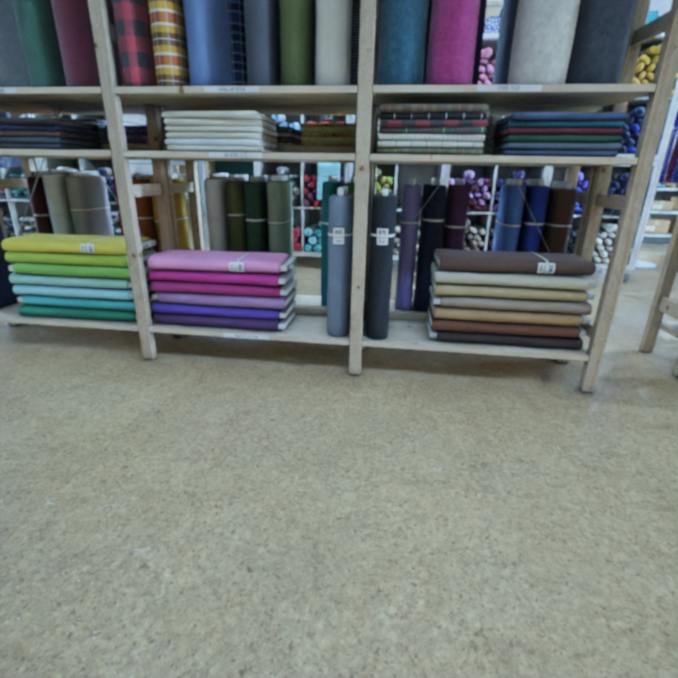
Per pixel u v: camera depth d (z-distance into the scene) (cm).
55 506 104.1
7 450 124.1
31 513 101.8
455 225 181.9
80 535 96.0
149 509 103.7
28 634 75.6
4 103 177.5
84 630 76.4
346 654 73.4
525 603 82.7
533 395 160.4
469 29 130.4
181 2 142.4
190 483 112.5
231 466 119.2
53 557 90.4
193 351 193.4
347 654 73.4
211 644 74.5
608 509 106.3
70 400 151.2
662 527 101.2
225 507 104.7
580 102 149.0
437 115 138.3
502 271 154.9
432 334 167.4
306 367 179.8
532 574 88.7
